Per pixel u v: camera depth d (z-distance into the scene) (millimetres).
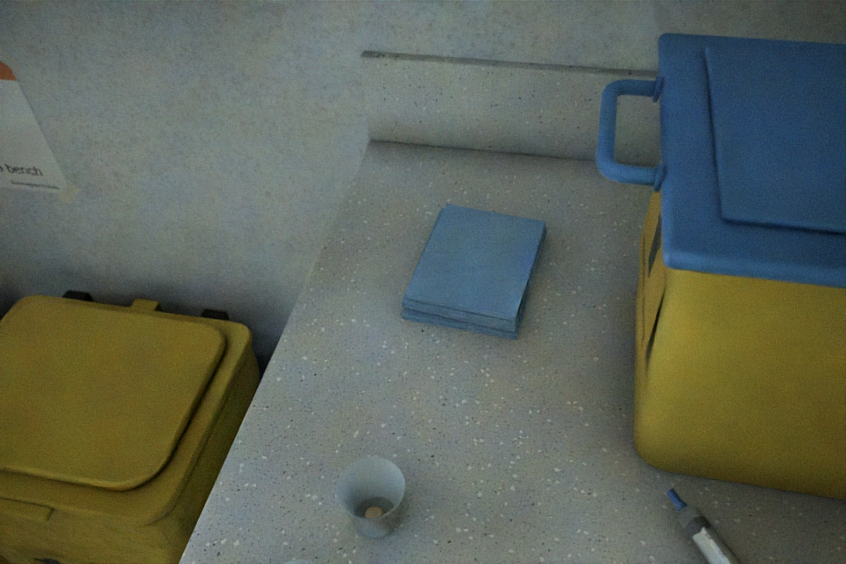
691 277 376
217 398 931
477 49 718
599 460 520
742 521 485
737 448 469
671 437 476
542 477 512
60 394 926
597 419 544
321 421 551
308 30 742
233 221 964
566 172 753
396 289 645
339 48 749
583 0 663
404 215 715
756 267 340
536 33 694
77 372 950
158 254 1044
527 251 639
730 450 472
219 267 1036
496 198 728
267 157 873
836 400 415
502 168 761
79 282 1132
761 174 376
